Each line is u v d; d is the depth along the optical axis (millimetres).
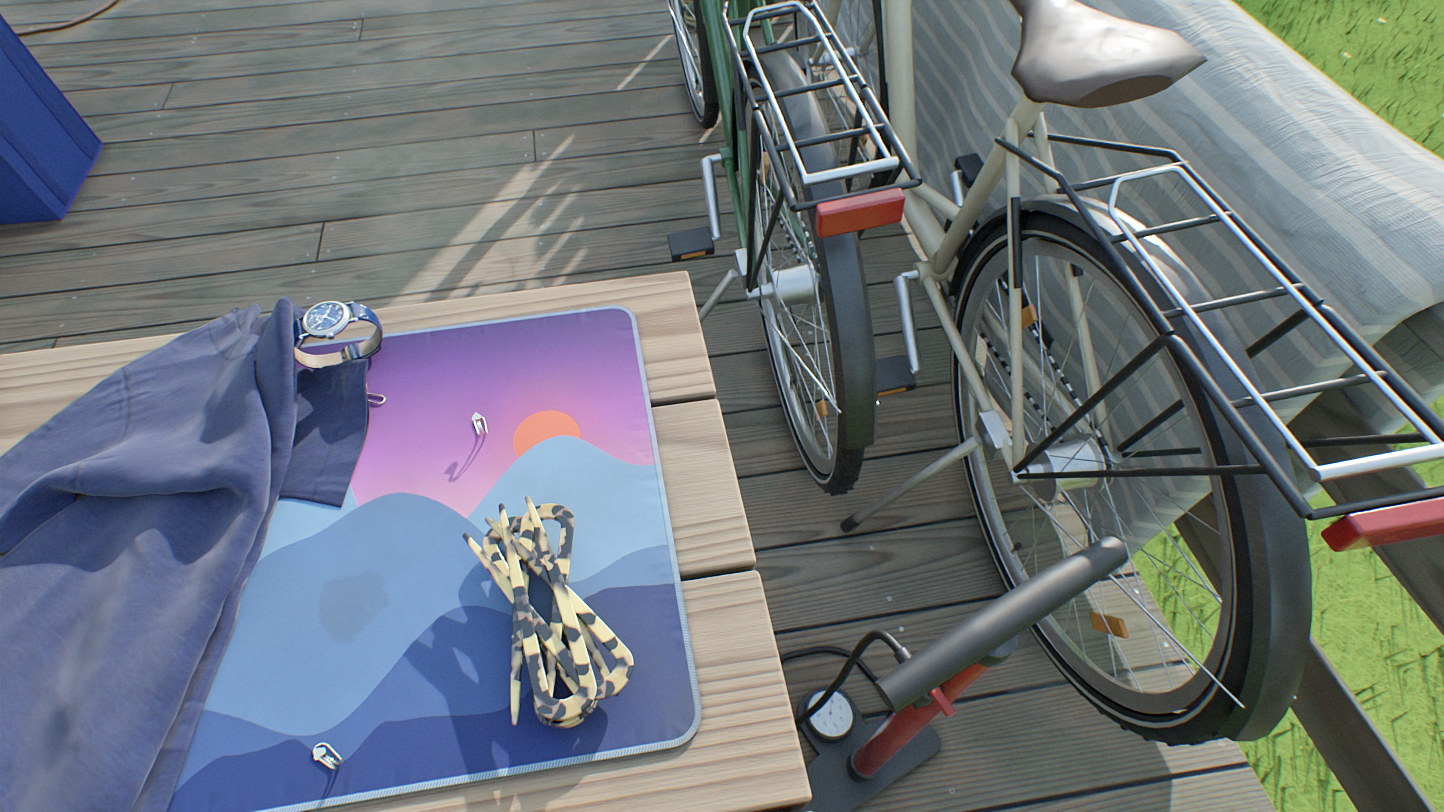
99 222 1897
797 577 1292
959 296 1207
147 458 482
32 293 1749
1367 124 792
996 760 1112
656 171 1977
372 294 1725
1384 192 728
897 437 1460
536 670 394
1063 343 1175
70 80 2303
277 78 2293
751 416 1497
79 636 433
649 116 2131
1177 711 1149
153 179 2002
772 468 1423
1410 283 682
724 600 443
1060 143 1149
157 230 1875
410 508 481
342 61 2346
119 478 474
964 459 1335
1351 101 822
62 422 528
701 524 474
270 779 387
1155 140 940
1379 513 532
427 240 1832
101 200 1952
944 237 1231
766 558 1314
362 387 518
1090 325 1113
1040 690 1171
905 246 1786
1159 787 1087
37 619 442
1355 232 723
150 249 1833
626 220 1861
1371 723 914
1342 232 732
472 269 1767
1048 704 1158
